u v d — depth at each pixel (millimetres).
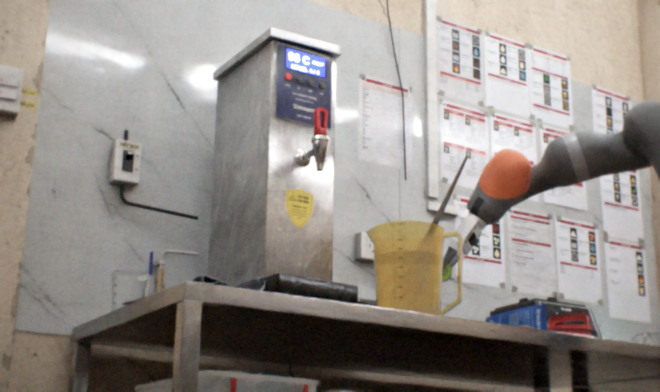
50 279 2673
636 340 3749
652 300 3846
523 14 3868
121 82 2919
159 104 2965
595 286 3704
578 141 2699
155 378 2760
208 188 2981
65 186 2756
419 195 3385
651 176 4010
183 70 3035
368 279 3196
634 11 4221
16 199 2559
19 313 2610
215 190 2826
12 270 2511
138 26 2992
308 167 2638
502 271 3491
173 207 2908
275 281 2201
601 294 3710
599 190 3843
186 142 2981
